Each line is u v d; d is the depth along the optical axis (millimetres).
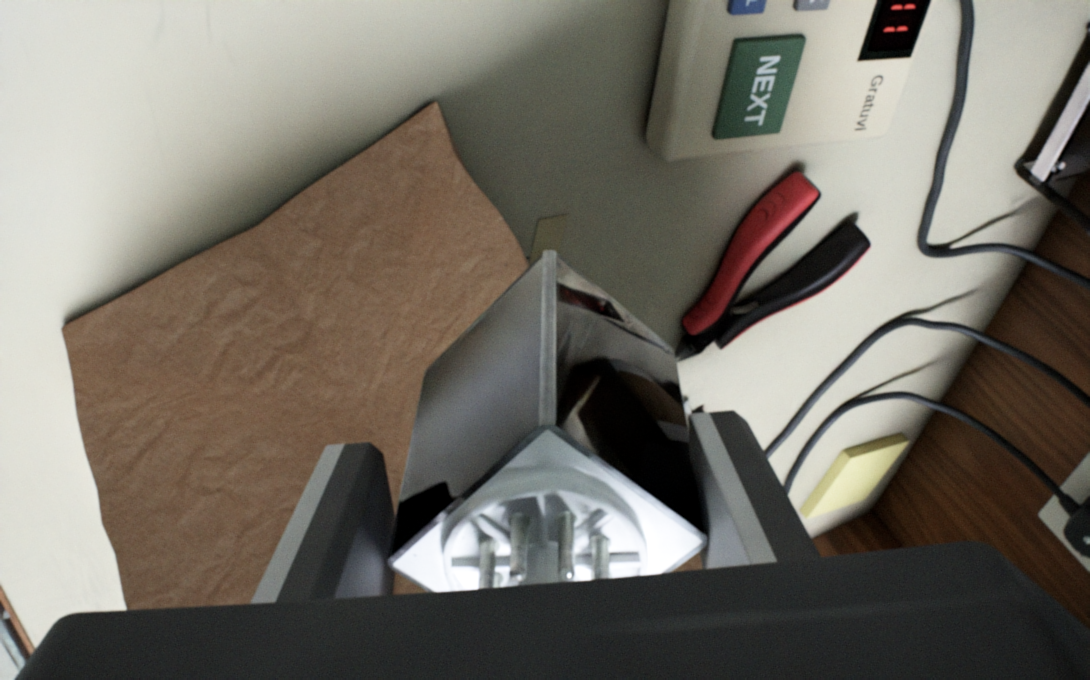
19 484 367
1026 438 723
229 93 298
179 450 291
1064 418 688
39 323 321
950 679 74
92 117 281
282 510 271
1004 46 482
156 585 266
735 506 122
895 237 562
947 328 645
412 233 328
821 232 519
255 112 307
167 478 287
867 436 761
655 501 138
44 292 314
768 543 112
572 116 375
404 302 314
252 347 318
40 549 398
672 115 373
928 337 687
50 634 89
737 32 351
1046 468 712
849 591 85
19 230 294
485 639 84
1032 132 557
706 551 145
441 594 90
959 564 86
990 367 739
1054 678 72
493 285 295
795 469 722
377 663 82
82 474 380
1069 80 537
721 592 87
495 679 79
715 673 77
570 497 134
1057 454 700
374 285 321
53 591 421
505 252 299
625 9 350
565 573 129
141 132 292
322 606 90
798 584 86
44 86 266
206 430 295
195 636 87
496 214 307
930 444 816
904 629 79
